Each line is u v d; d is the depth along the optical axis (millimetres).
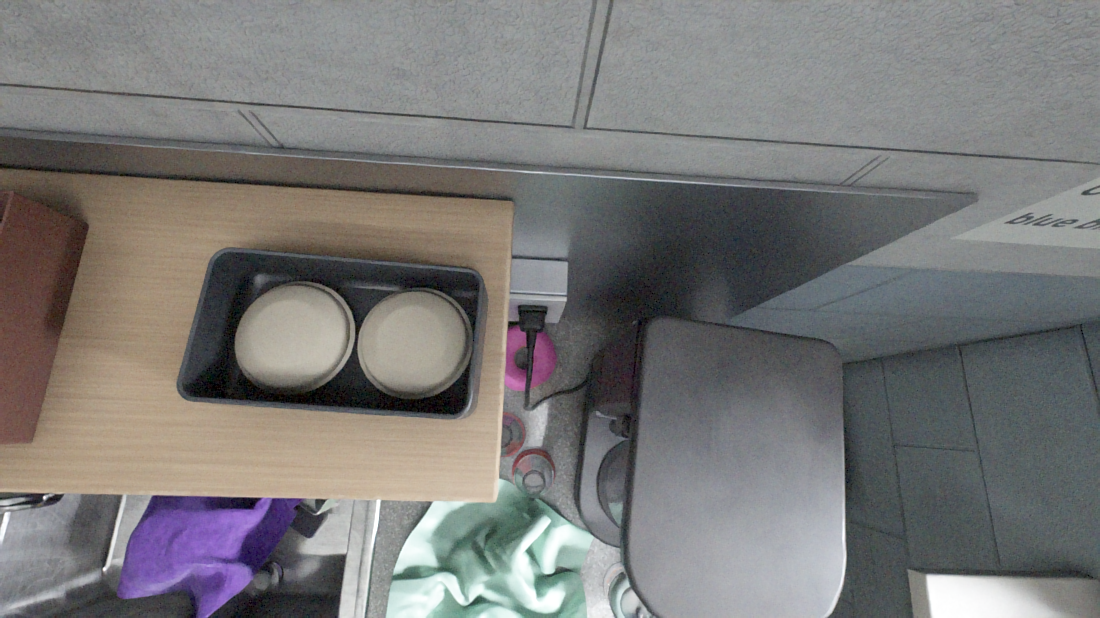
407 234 341
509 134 286
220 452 297
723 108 256
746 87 239
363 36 216
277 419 304
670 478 383
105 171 337
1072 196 335
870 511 1110
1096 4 188
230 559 698
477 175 323
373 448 304
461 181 332
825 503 388
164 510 672
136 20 212
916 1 189
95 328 311
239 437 300
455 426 311
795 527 381
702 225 391
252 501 767
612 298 634
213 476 294
